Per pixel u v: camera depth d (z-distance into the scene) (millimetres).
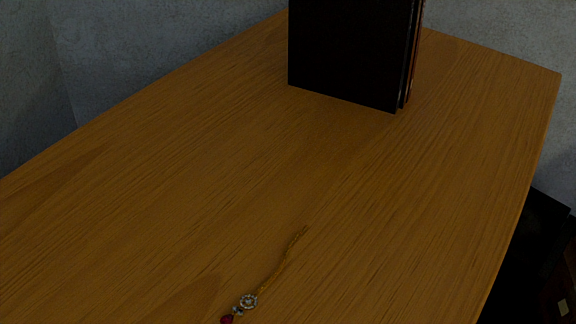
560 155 1008
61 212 380
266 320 307
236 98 524
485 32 834
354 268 343
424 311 311
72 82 932
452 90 544
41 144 841
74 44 878
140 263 342
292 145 459
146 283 328
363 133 475
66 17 841
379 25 453
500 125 489
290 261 348
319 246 360
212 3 824
